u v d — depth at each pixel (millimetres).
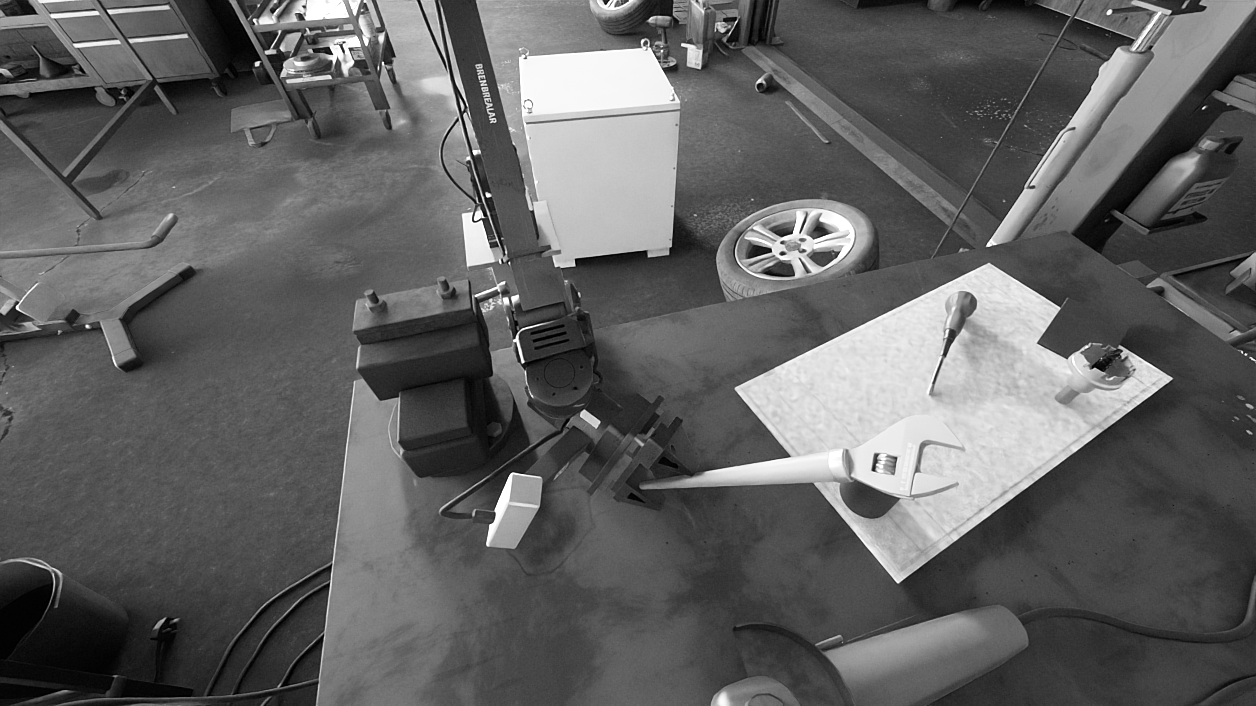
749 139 2935
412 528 514
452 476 552
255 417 1661
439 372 519
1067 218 1861
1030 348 667
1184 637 439
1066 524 513
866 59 3769
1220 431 585
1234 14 1340
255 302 2030
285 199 2534
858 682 377
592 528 513
